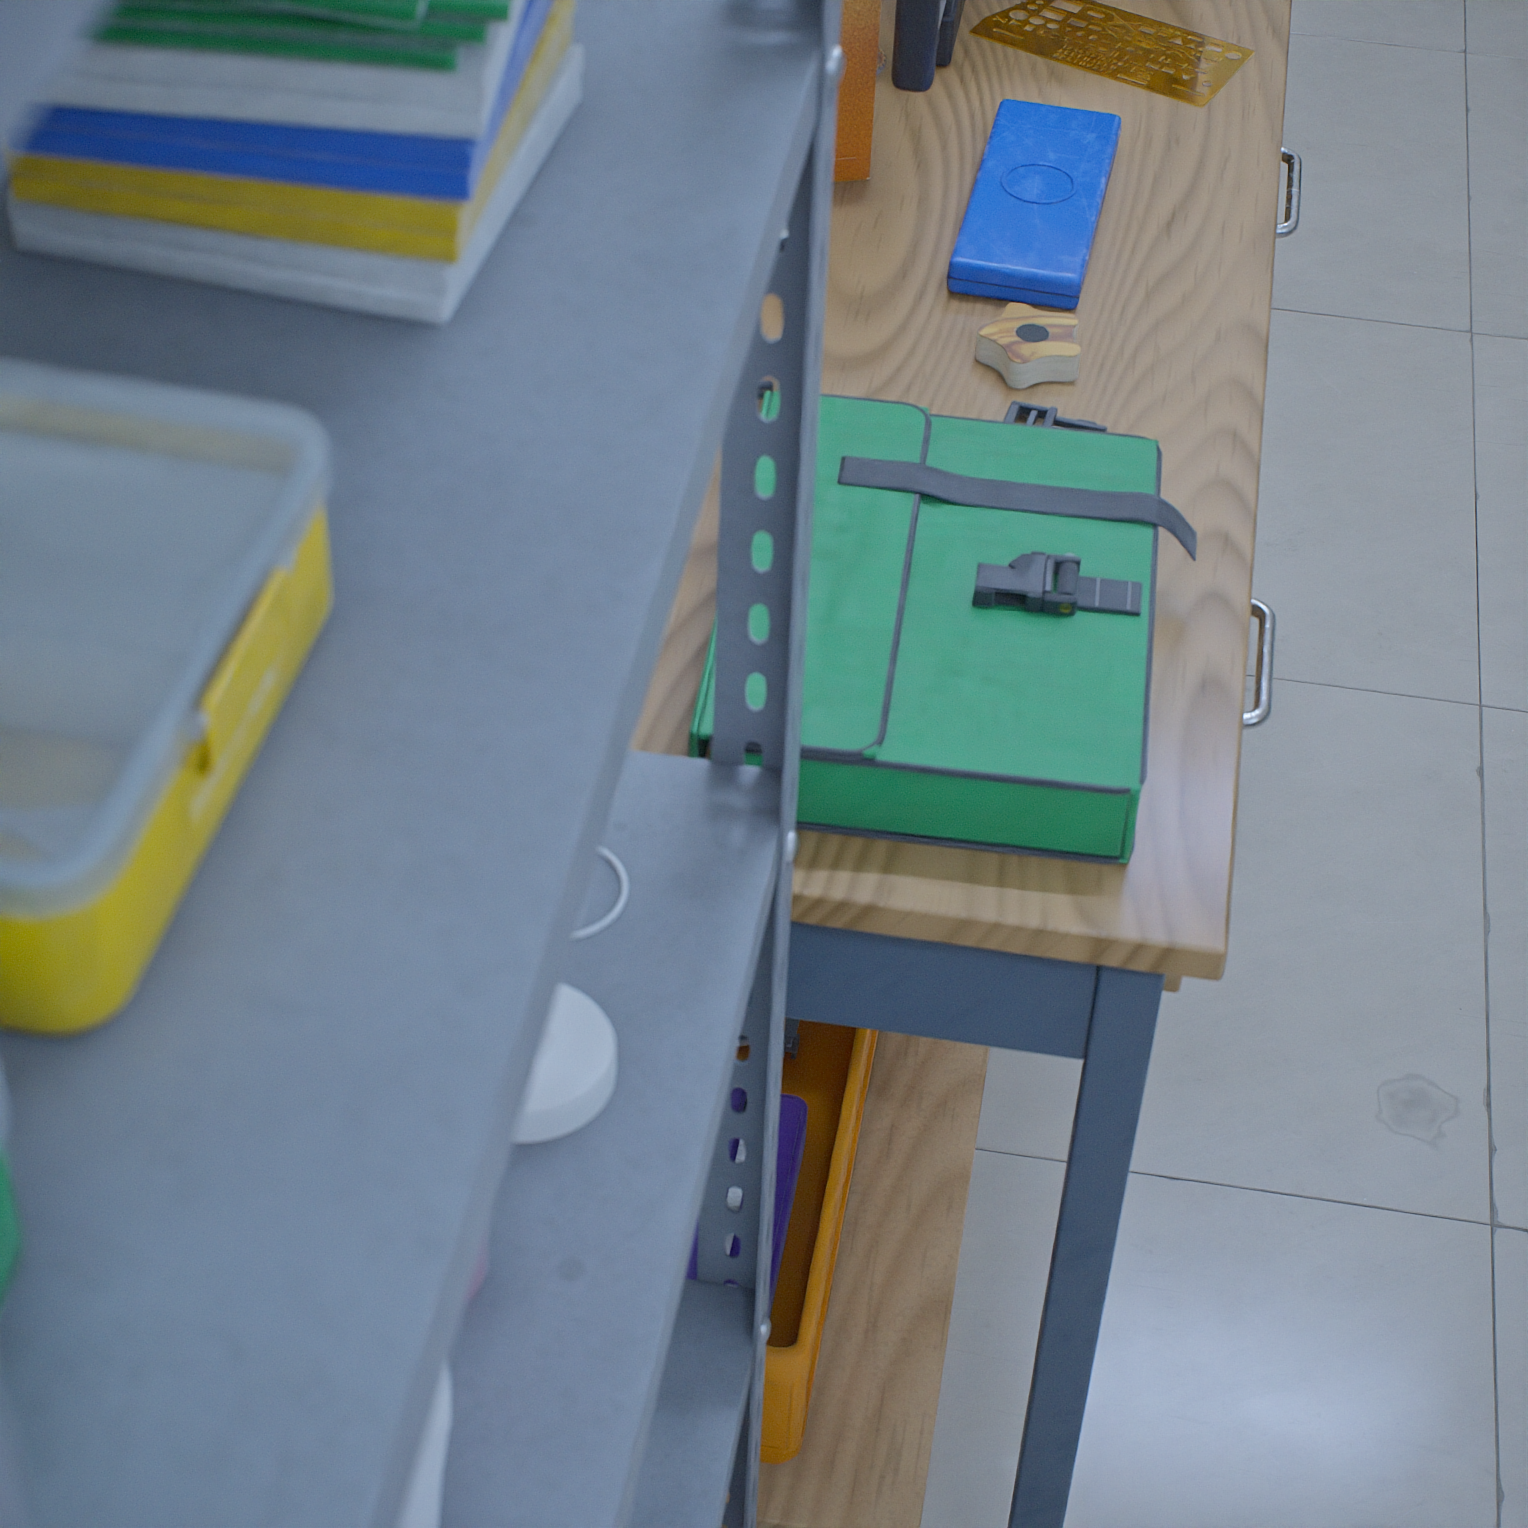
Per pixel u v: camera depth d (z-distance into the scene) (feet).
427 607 2.529
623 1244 3.550
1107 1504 6.592
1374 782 8.384
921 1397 6.153
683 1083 3.742
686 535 2.725
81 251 2.882
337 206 2.785
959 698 4.648
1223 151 6.213
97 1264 2.006
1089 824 4.570
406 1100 2.124
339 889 2.277
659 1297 3.495
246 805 2.341
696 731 4.545
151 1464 1.892
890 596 4.801
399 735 2.409
